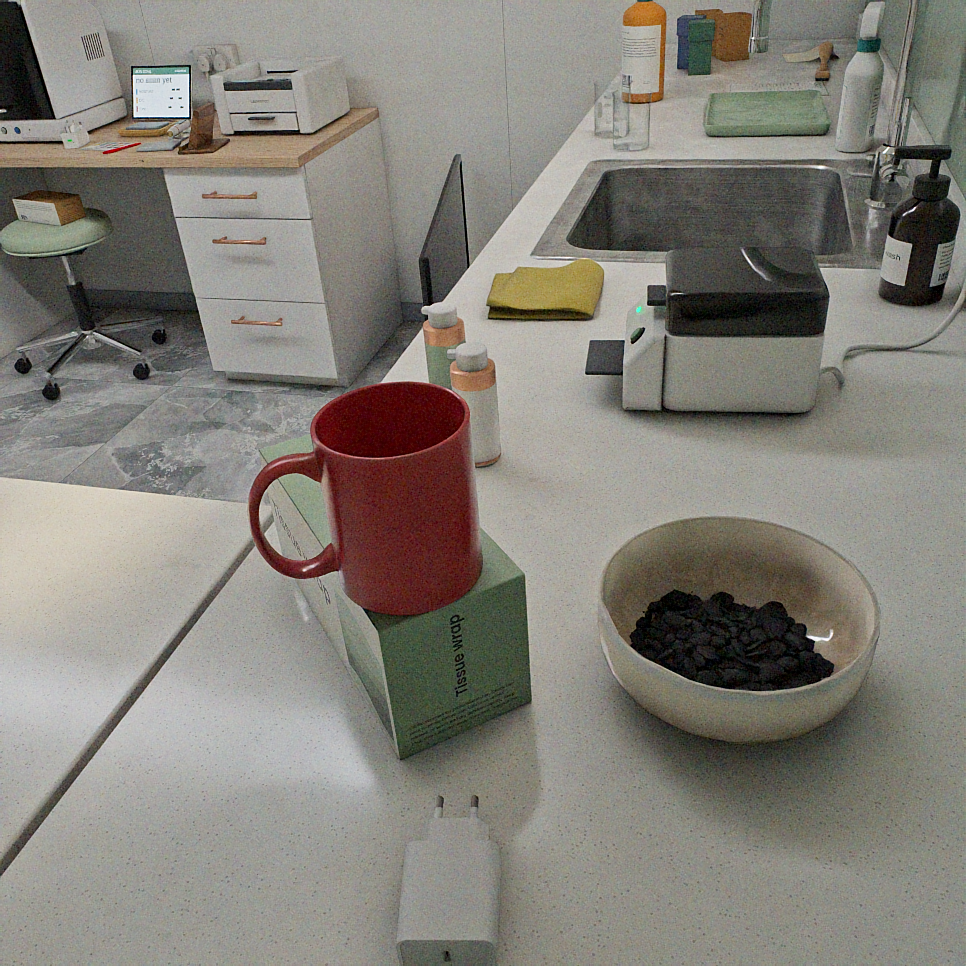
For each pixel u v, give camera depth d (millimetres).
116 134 2881
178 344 3317
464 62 2816
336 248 2756
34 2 2647
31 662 618
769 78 2109
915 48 1169
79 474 2591
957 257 1059
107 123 2996
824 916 432
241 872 473
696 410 829
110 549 722
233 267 2732
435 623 489
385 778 517
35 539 741
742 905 439
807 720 484
